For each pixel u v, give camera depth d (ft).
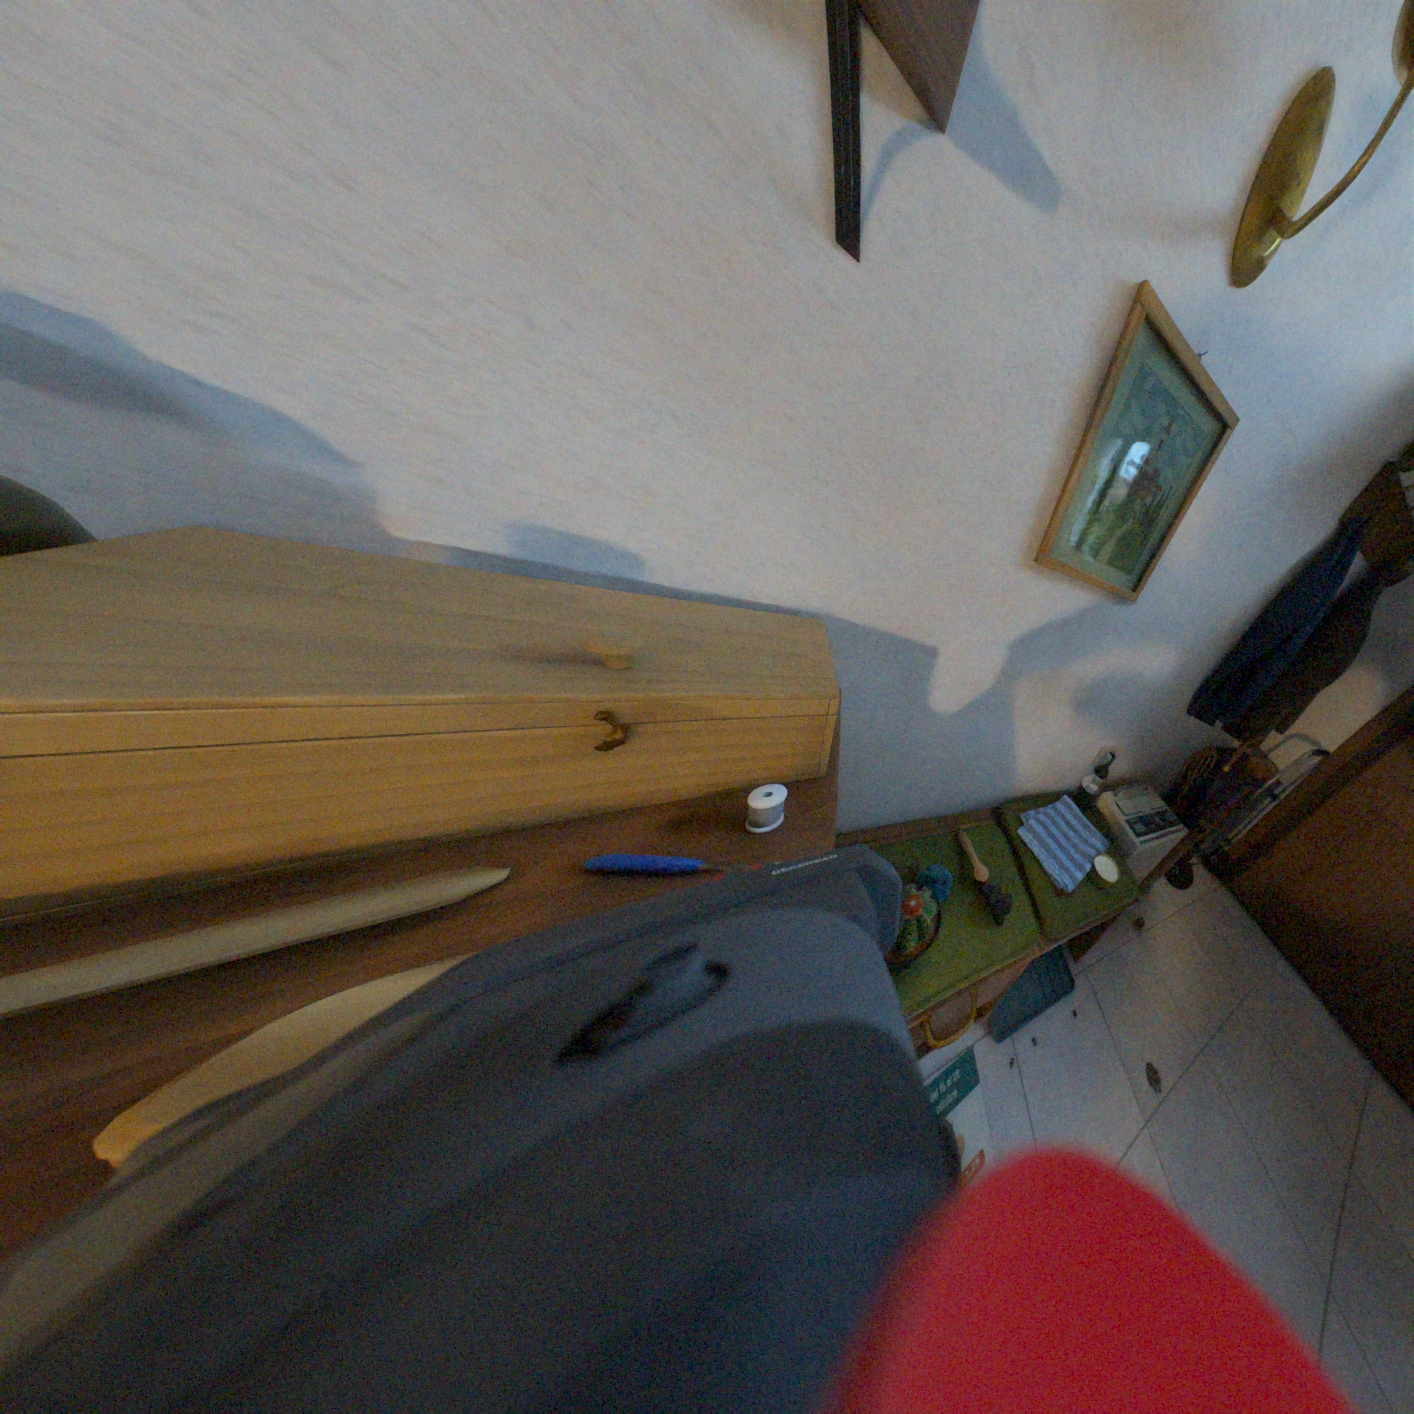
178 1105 0.591
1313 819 4.801
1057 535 1.934
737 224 1.022
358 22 0.843
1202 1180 2.898
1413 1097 4.089
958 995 2.035
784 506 1.347
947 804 2.999
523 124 0.903
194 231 0.886
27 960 0.731
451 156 0.898
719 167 0.983
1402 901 4.134
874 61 1.009
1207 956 4.438
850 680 1.888
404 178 0.897
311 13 0.834
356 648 0.786
